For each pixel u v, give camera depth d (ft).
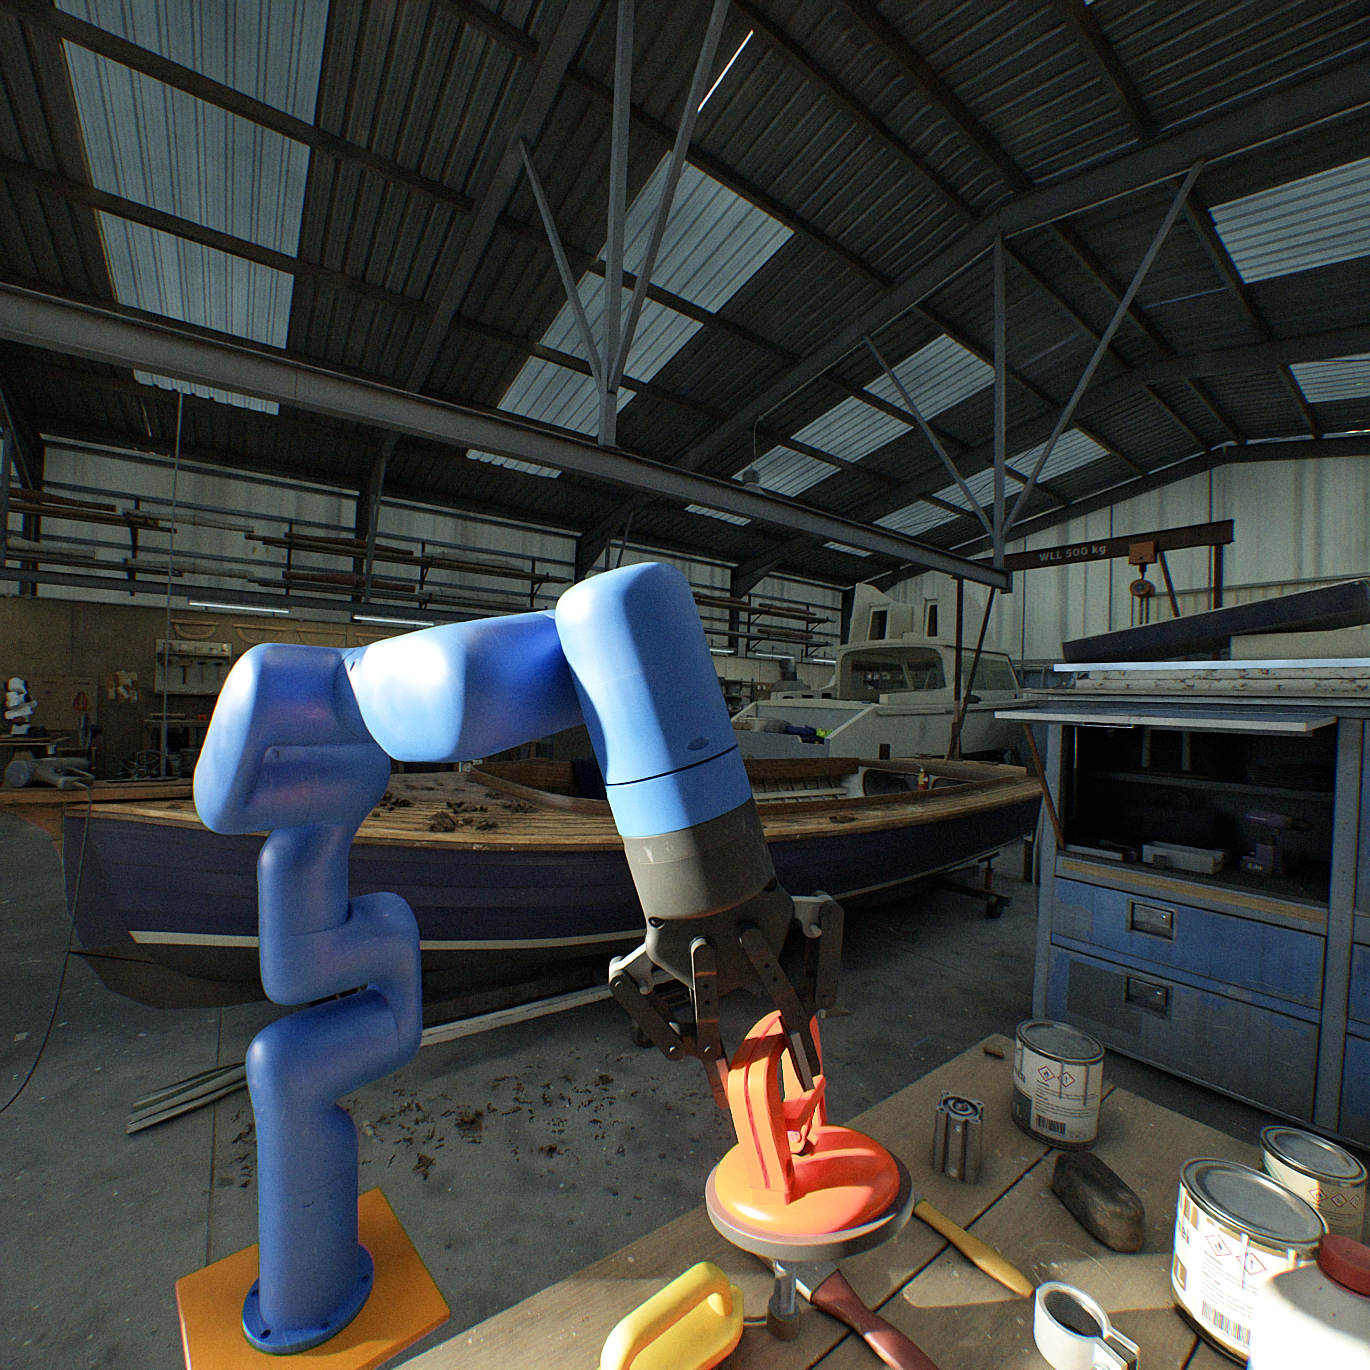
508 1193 5.426
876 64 14.186
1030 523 41.429
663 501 36.409
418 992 2.186
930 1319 1.818
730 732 1.054
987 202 17.957
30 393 22.420
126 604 26.007
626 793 1.009
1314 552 29.983
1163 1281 1.937
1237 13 11.467
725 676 46.082
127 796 6.434
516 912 6.779
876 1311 1.853
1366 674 6.035
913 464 33.865
